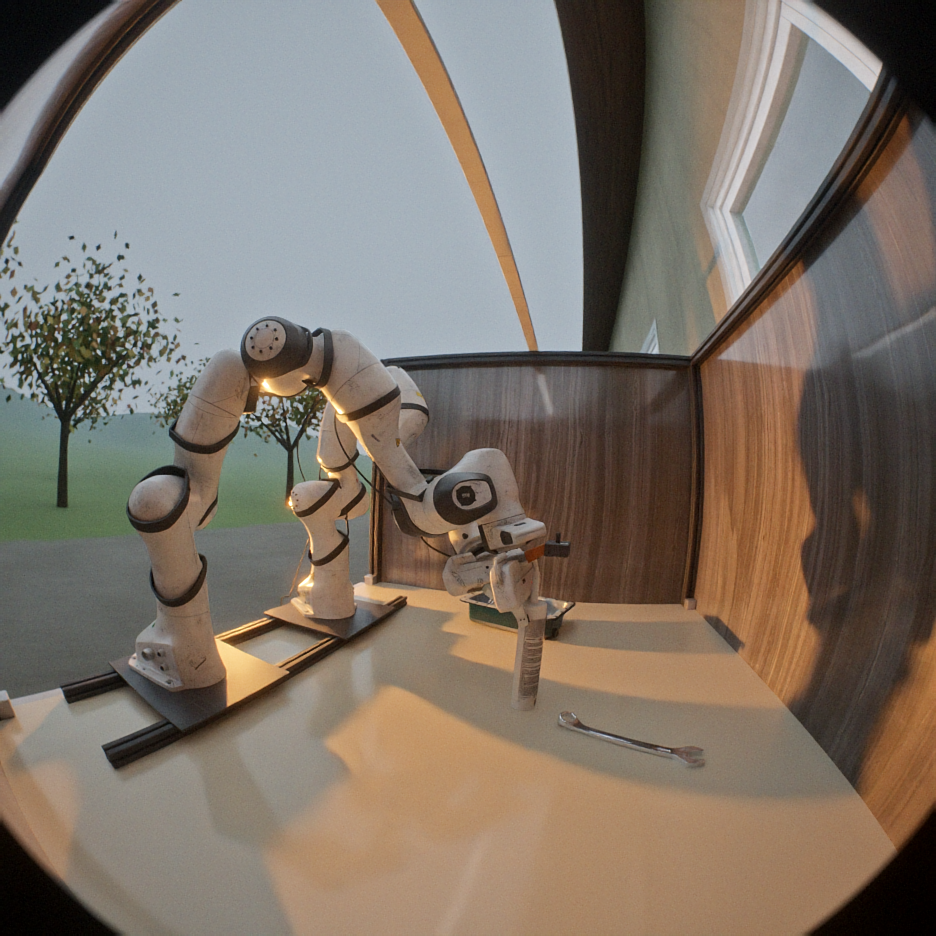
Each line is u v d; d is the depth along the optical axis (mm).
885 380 286
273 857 210
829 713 303
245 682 556
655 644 898
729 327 857
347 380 577
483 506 615
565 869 232
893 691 173
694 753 406
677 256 1583
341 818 311
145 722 361
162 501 446
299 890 171
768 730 397
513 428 1445
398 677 747
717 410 1072
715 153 790
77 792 131
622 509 1321
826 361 450
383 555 1562
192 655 497
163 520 440
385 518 1567
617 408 1343
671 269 1740
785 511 627
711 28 316
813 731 323
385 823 315
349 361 578
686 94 767
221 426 550
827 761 239
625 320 3731
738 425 905
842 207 265
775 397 675
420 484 718
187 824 204
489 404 1474
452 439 1507
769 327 662
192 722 385
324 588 984
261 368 510
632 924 121
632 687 680
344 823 302
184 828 194
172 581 493
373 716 580
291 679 664
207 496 585
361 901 176
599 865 229
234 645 754
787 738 351
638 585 1285
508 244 720
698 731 468
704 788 318
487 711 625
